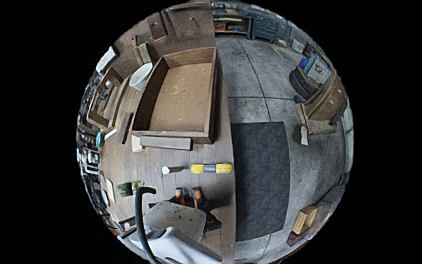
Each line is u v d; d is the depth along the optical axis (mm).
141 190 63
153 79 270
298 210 881
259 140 1147
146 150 287
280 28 1050
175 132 203
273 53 1516
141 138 219
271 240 801
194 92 307
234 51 1525
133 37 133
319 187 899
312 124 1077
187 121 287
